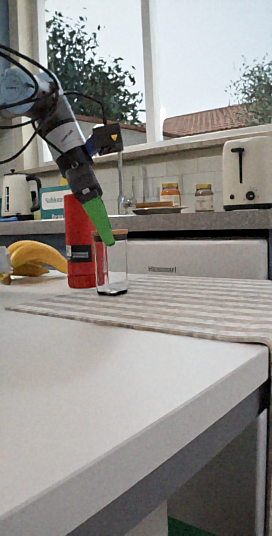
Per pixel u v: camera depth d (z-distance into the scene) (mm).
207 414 358
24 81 647
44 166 2301
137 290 829
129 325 566
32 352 479
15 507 212
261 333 481
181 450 348
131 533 626
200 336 504
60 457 259
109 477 265
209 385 362
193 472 364
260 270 1030
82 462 253
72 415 318
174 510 1263
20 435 289
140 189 2001
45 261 1064
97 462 256
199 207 1648
